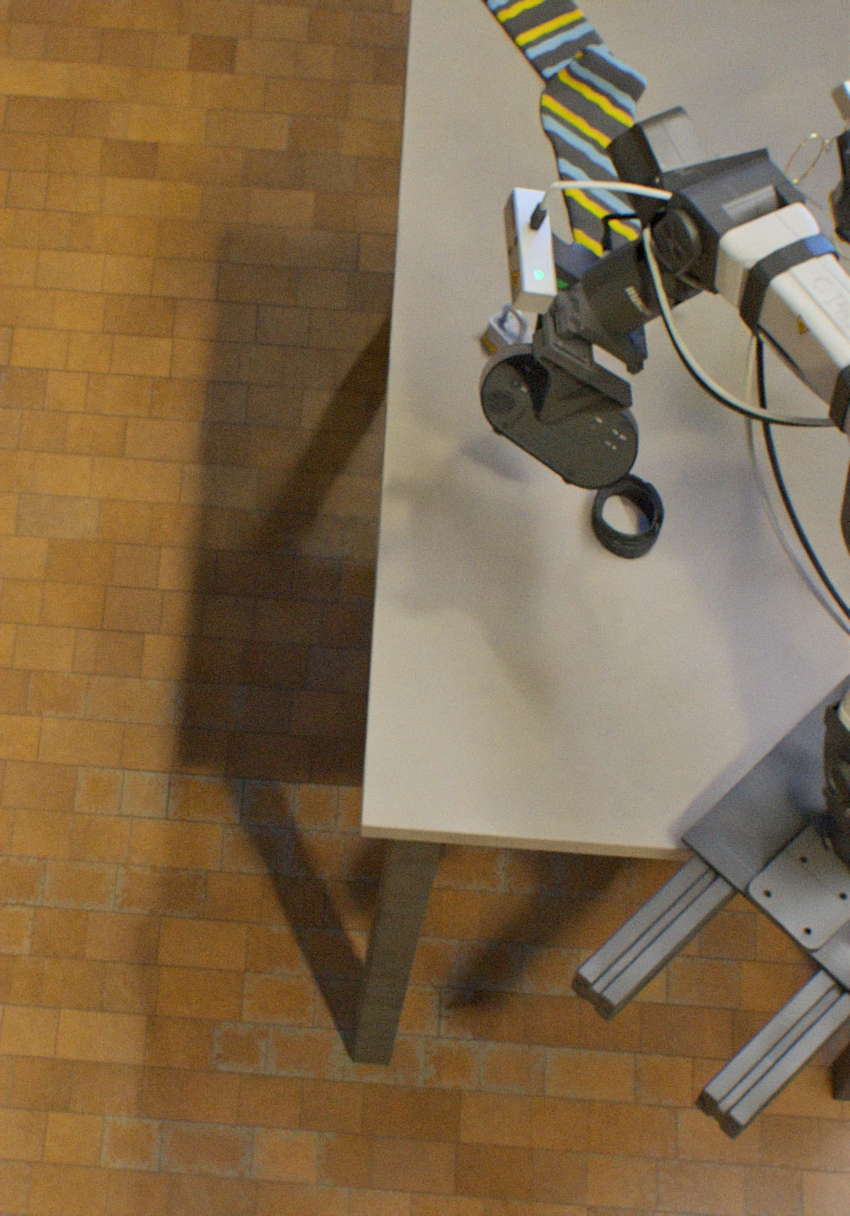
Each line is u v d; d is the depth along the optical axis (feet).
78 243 10.323
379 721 6.817
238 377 10.083
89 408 10.019
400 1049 9.003
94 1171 8.816
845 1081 8.768
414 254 7.405
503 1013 9.060
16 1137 8.860
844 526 5.567
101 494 9.868
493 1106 8.926
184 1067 8.967
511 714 6.830
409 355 7.269
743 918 9.213
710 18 7.756
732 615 6.955
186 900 9.213
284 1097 8.929
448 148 7.554
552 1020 9.052
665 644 6.918
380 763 6.769
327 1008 9.059
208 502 9.860
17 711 9.500
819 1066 8.998
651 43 7.716
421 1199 8.792
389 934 7.744
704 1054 9.010
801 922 6.410
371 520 9.838
